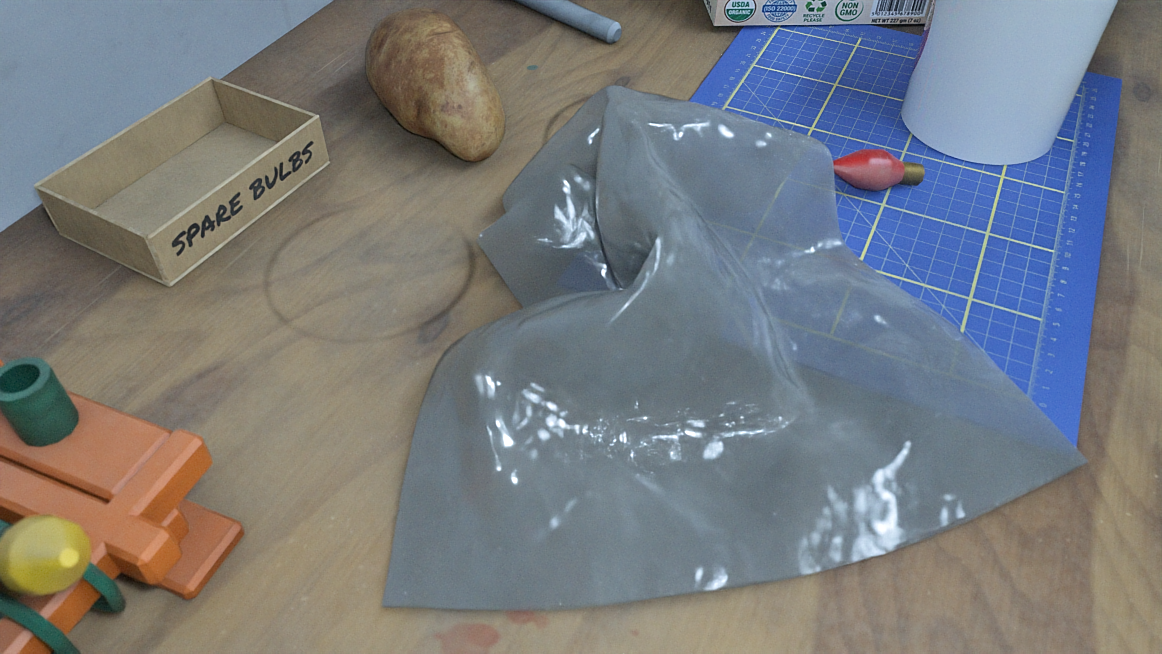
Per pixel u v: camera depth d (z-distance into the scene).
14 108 0.427
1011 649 0.295
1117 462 0.347
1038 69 0.434
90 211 0.403
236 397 0.367
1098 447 0.352
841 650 0.295
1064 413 0.360
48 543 0.221
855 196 0.456
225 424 0.358
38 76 0.433
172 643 0.296
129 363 0.380
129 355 0.383
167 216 0.444
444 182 0.467
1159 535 0.325
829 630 0.300
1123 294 0.412
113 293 0.409
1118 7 0.603
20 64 0.423
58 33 0.435
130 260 0.414
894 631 0.299
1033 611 0.305
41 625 0.257
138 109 0.492
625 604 0.306
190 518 0.319
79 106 0.458
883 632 0.299
